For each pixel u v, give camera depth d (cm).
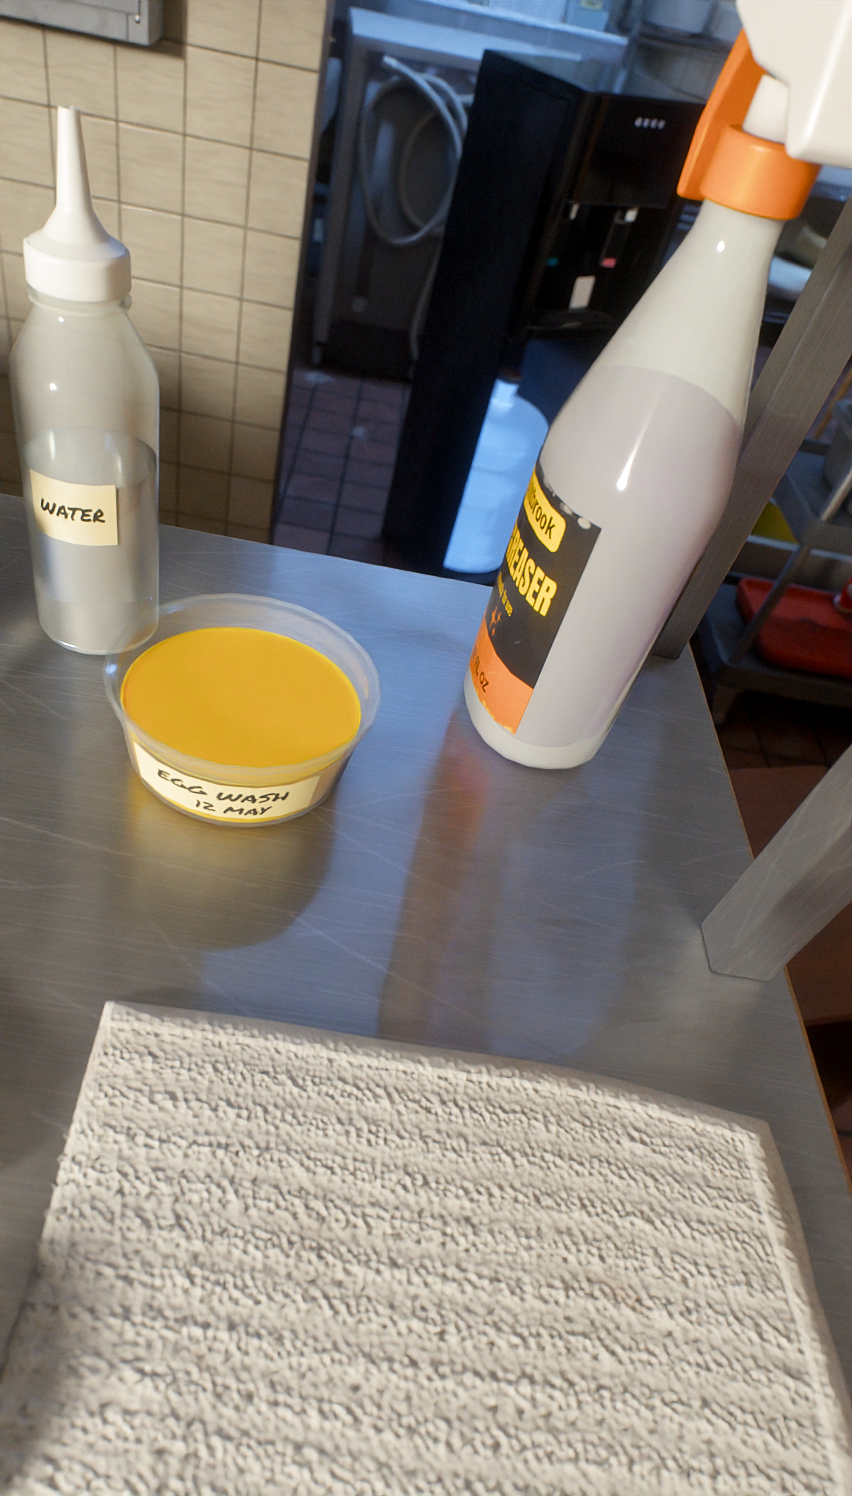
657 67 353.7
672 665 49.2
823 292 35.7
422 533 217.6
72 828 35.0
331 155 386.6
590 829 39.4
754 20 26.0
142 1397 22.3
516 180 161.6
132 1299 23.7
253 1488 21.4
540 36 295.7
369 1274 25.1
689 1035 32.8
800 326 37.1
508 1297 25.2
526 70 153.3
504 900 35.9
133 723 33.2
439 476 205.4
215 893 33.9
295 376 296.2
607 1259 26.3
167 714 35.9
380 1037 30.8
